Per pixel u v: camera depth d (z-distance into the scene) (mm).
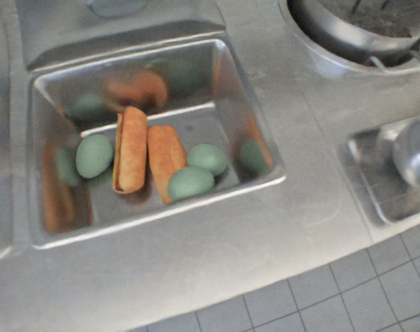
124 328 277
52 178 371
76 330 272
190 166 455
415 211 343
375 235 337
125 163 440
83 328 274
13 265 292
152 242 315
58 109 443
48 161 373
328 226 337
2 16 430
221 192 341
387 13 416
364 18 405
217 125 547
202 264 310
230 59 432
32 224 308
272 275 311
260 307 1101
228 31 451
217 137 537
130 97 487
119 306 285
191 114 553
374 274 1180
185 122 544
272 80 419
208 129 542
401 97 427
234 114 469
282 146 376
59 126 438
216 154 457
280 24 467
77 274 294
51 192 358
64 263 297
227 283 304
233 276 307
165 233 320
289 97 409
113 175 464
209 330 1053
